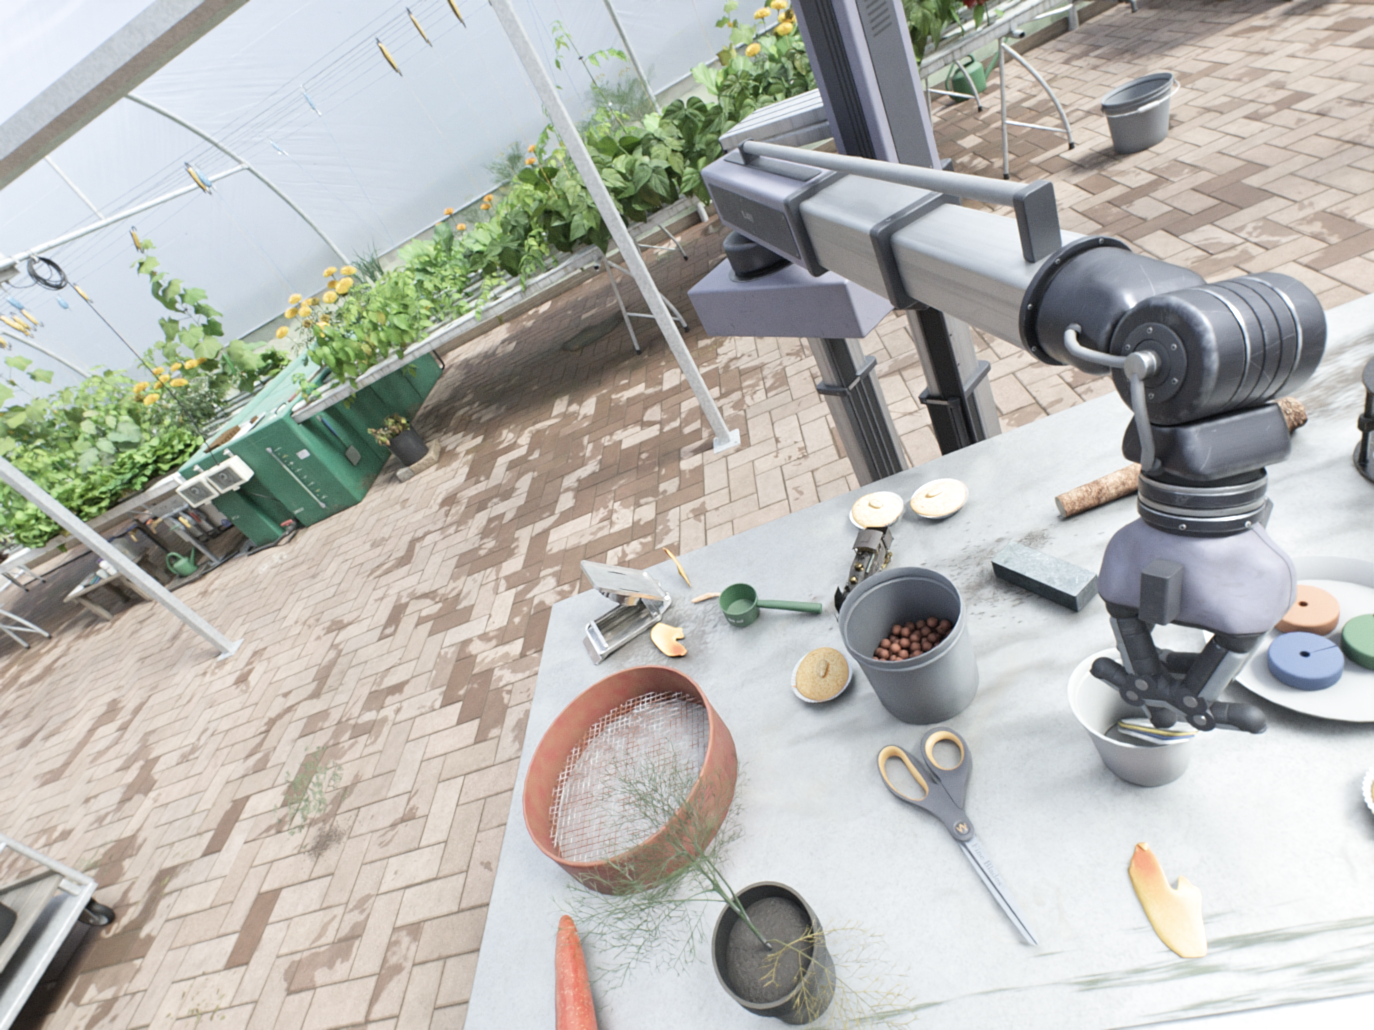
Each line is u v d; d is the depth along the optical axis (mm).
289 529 4694
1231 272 2326
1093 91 4057
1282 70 3194
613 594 975
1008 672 705
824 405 2885
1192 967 481
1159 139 3209
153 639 4557
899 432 2517
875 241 615
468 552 3391
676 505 2841
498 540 3339
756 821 712
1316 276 2133
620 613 1040
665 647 955
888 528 883
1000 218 536
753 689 839
